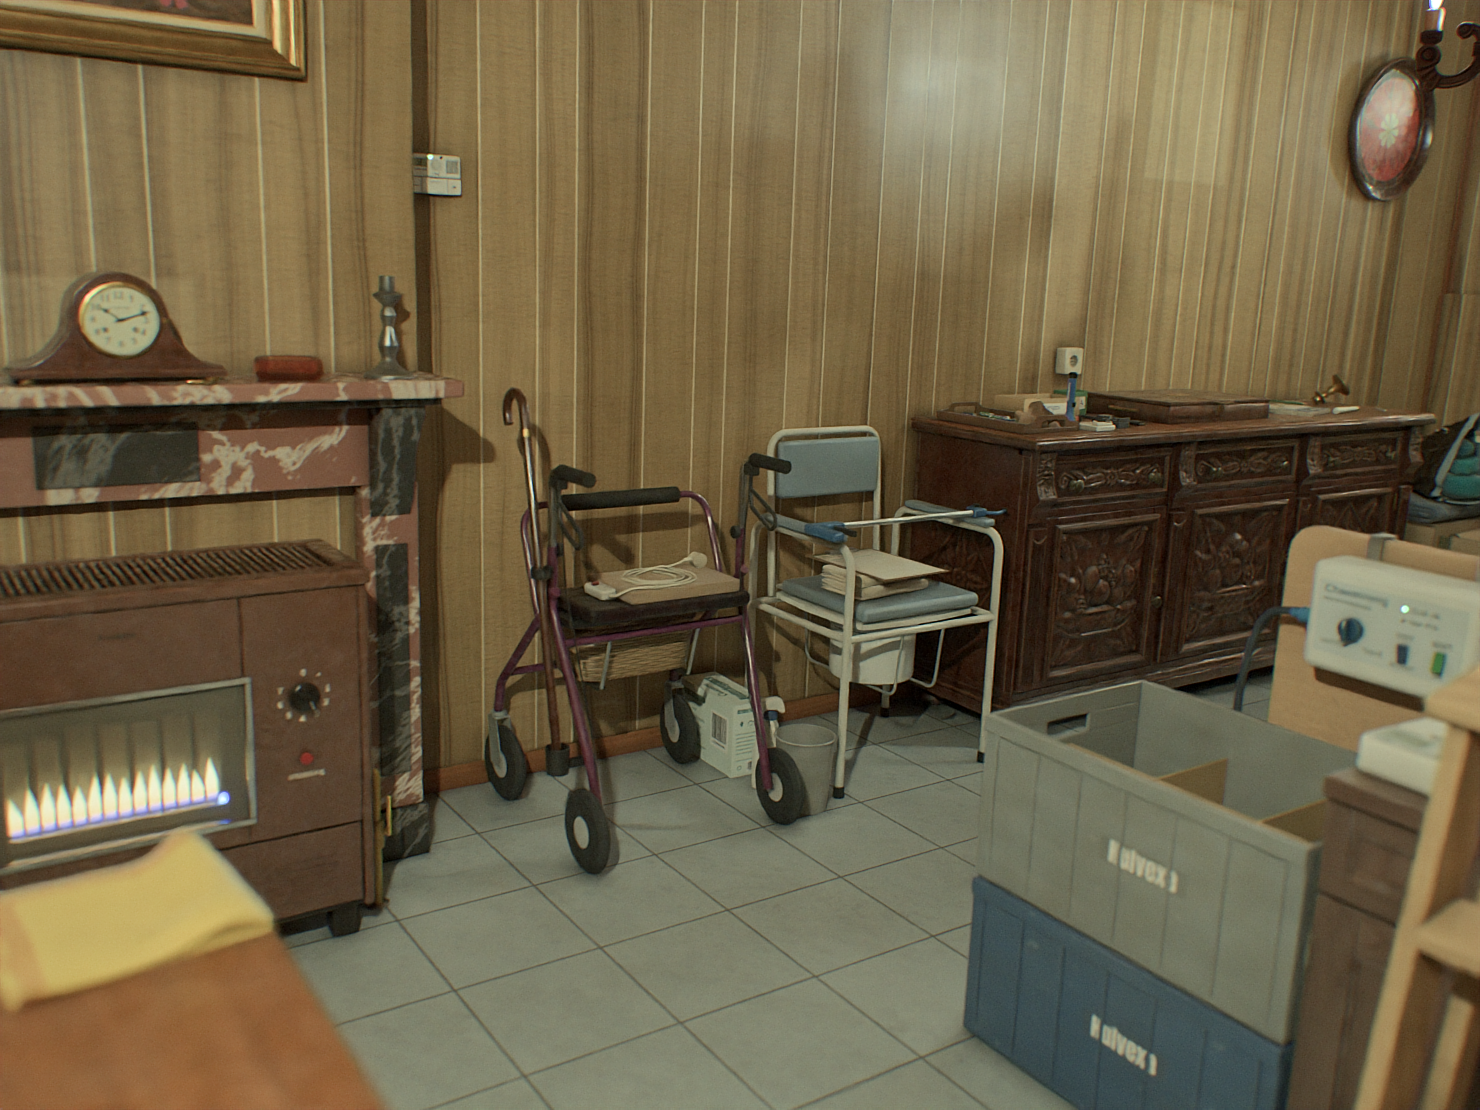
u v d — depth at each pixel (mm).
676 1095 2133
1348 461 4455
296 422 2618
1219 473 4004
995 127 3906
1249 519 4216
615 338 3331
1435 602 2003
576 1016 2344
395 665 2835
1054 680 3818
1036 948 2172
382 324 2737
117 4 2350
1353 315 5131
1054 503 3617
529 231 3144
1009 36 3866
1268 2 4481
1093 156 4159
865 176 3672
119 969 1013
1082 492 3735
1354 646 2119
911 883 2898
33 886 2221
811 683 3933
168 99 2431
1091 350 4333
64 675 2182
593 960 2532
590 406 3329
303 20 2492
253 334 2597
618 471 3413
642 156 3272
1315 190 4837
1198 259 4545
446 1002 2374
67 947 1036
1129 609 3953
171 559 2498
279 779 2423
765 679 3830
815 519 3816
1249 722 2247
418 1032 2280
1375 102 4899
